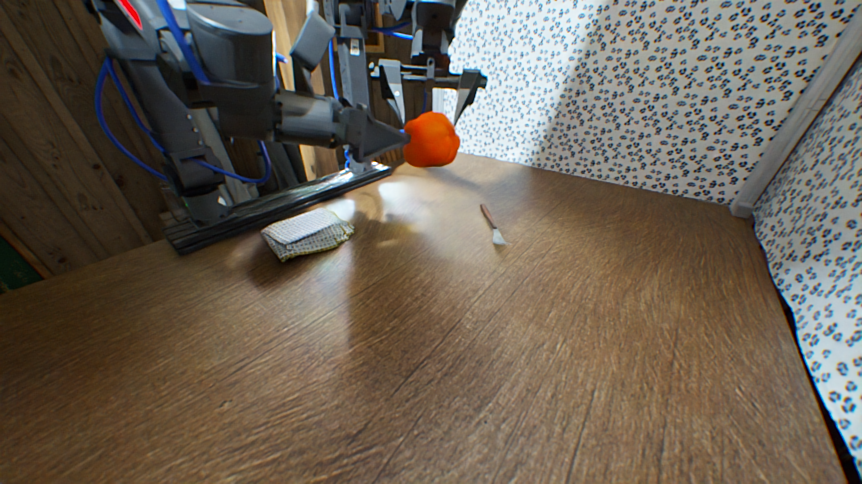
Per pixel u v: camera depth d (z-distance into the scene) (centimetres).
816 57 53.6
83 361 33.7
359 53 64.5
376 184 82.0
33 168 122.2
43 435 27.0
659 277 46.7
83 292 43.7
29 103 116.3
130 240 154.9
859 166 38.3
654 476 24.3
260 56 24.4
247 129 28.2
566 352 34.7
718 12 58.3
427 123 34.8
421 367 33.0
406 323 38.5
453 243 55.4
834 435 42.5
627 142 77.3
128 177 145.8
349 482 24.0
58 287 44.7
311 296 43.0
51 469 24.7
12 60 110.2
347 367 33.0
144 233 157.8
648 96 70.6
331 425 27.7
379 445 26.3
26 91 114.8
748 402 29.6
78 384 31.3
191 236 52.0
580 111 80.9
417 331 37.4
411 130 36.3
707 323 38.5
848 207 37.4
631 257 51.4
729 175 67.8
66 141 126.8
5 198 119.9
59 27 115.5
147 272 47.9
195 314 39.9
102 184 139.7
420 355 34.3
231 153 176.8
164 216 156.2
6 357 34.1
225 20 22.2
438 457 25.5
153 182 153.8
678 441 26.5
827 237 39.0
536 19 78.5
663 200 72.5
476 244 55.1
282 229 53.5
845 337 30.1
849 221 36.6
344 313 40.1
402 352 34.7
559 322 38.7
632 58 69.6
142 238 157.9
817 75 52.7
